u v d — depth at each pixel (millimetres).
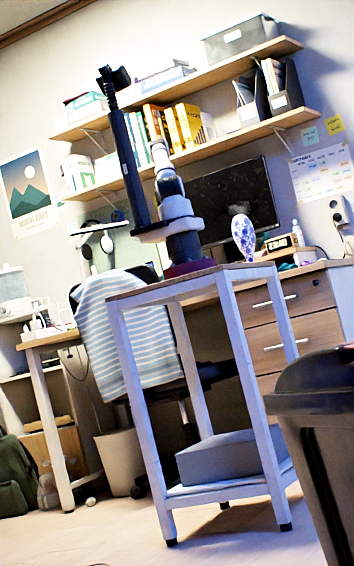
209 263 2607
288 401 1433
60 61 4195
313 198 3608
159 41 3923
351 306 3070
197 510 2940
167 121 3734
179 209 2628
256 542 2308
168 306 2903
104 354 3224
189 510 2974
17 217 4375
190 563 2258
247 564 2114
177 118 3747
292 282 3007
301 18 3591
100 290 3241
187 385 3180
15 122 4349
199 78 3650
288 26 3621
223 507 2845
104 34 4064
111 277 3224
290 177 3654
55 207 4256
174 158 3685
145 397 3217
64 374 3907
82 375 4002
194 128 3728
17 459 3818
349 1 3489
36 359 3588
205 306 3772
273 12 3649
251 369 2383
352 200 3529
